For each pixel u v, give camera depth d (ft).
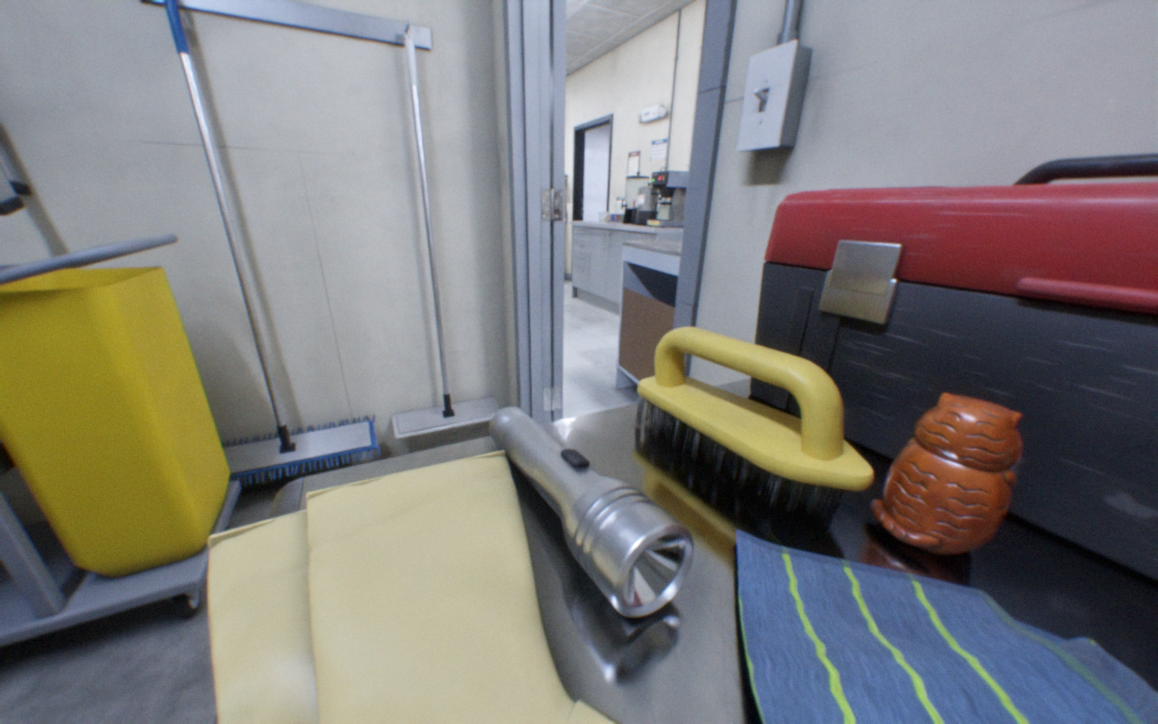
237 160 4.286
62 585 3.383
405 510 0.710
